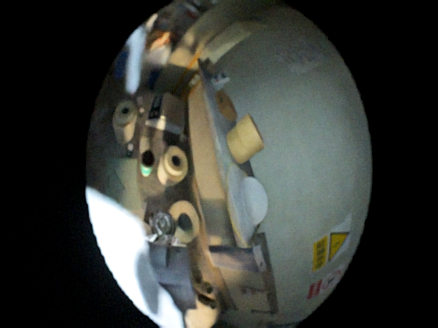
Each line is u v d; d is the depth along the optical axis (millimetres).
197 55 1061
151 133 495
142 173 383
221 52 2030
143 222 301
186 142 688
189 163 664
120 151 257
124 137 261
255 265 289
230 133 286
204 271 457
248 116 240
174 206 389
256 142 241
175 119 601
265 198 244
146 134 456
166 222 205
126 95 274
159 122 512
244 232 197
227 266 355
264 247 324
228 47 1906
